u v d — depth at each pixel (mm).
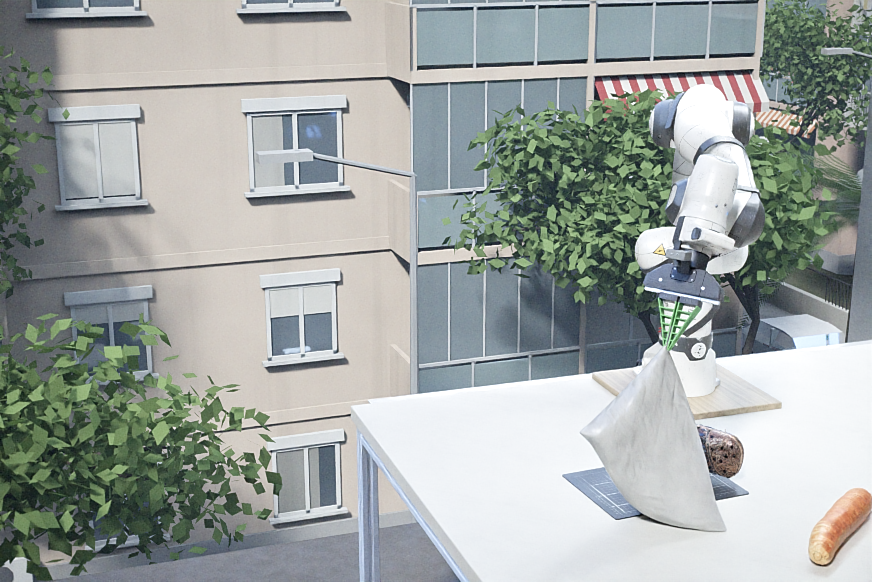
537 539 2307
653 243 2887
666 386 2291
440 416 2891
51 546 12232
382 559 3729
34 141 18639
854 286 4459
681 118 2562
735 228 2367
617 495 2479
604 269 18251
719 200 2280
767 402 2925
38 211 18546
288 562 3713
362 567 3036
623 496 2329
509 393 3033
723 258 2883
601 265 17574
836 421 2855
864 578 2166
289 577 3627
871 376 3141
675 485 2312
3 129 17196
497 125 19393
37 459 12068
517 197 19356
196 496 14873
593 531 2337
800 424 2838
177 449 15852
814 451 2692
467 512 2415
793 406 2945
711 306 2944
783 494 2488
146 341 12915
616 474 2280
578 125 18760
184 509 15685
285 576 3633
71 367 12215
